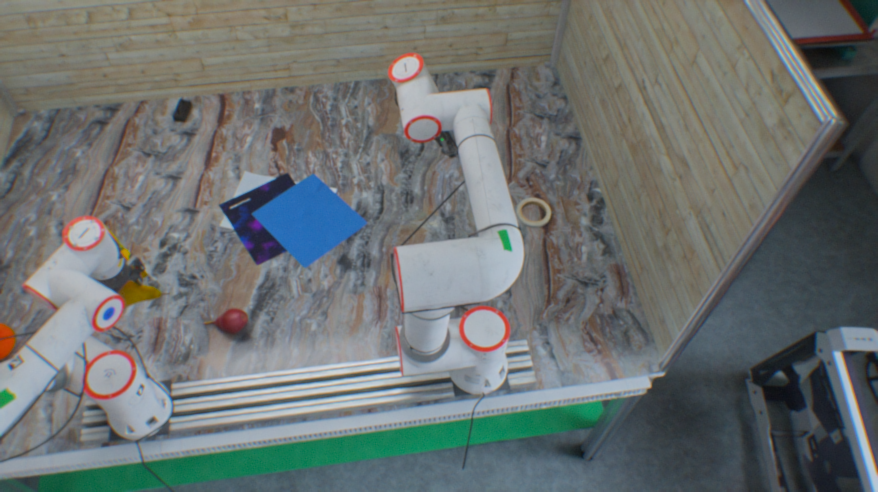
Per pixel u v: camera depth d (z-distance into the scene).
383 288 1.934
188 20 2.097
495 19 2.270
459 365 1.601
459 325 1.597
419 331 1.393
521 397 1.765
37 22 2.019
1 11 1.971
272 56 2.258
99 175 2.139
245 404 1.713
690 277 1.612
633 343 1.855
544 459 2.462
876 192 3.187
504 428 2.281
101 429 1.658
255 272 1.954
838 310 2.832
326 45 2.255
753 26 1.250
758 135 1.275
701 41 1.441
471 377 1.685
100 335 1.832
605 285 1.956
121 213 2.059
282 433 1.698
